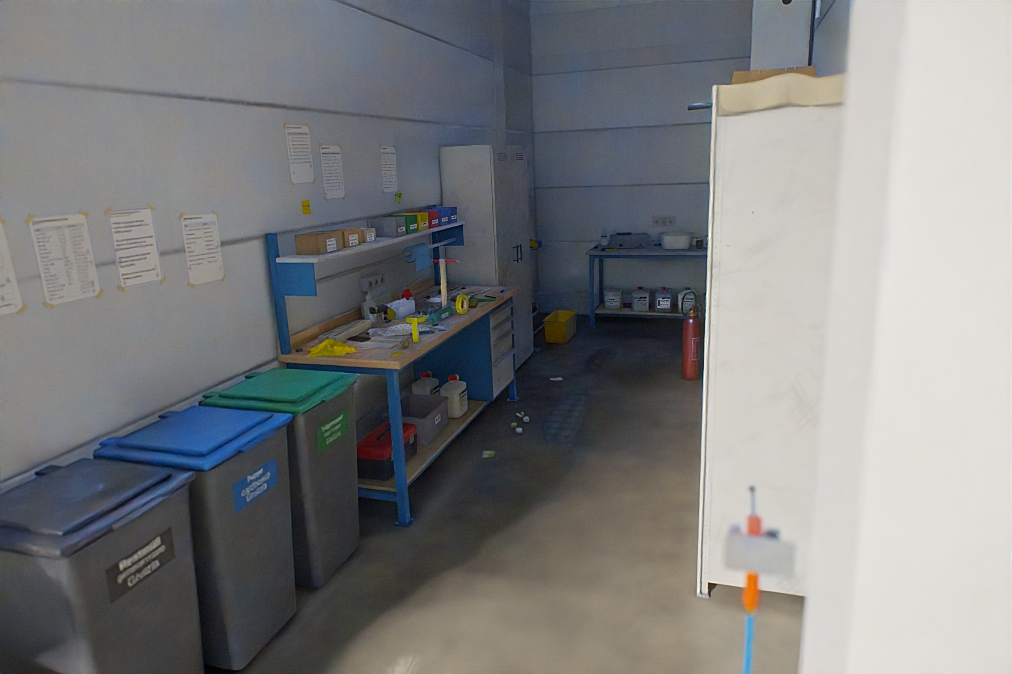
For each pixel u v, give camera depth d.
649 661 2.484
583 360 6.244
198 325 2.941
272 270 3.345
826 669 0.806
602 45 7.291
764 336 2.517
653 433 4.529
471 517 3.551
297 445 2.751
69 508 1.905
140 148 2.617
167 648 2.122
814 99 2.275
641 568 3.048
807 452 2.574
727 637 2.590
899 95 0.562
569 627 2.683
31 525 1.821
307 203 3.665
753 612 1.077
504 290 4.901
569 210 7.845
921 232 0.577
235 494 2.367
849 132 0.794
